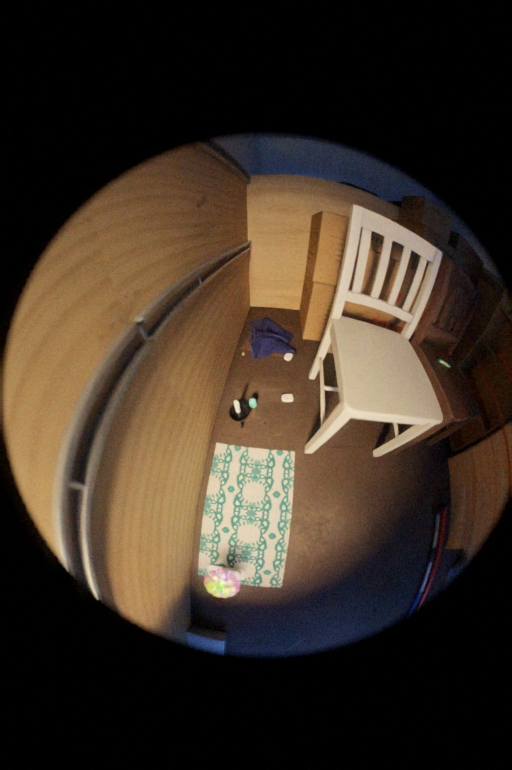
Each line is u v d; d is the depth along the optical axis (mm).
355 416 416
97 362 171
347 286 461
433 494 527
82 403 131
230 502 613
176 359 429
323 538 514
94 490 142
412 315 457
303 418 840
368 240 314
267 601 320
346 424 819
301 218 702
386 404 365
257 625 202
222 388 918
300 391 930
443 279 269
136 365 244
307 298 1005
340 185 365
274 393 921
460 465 476
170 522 367
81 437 139
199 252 391
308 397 909
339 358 454
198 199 230
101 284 130
